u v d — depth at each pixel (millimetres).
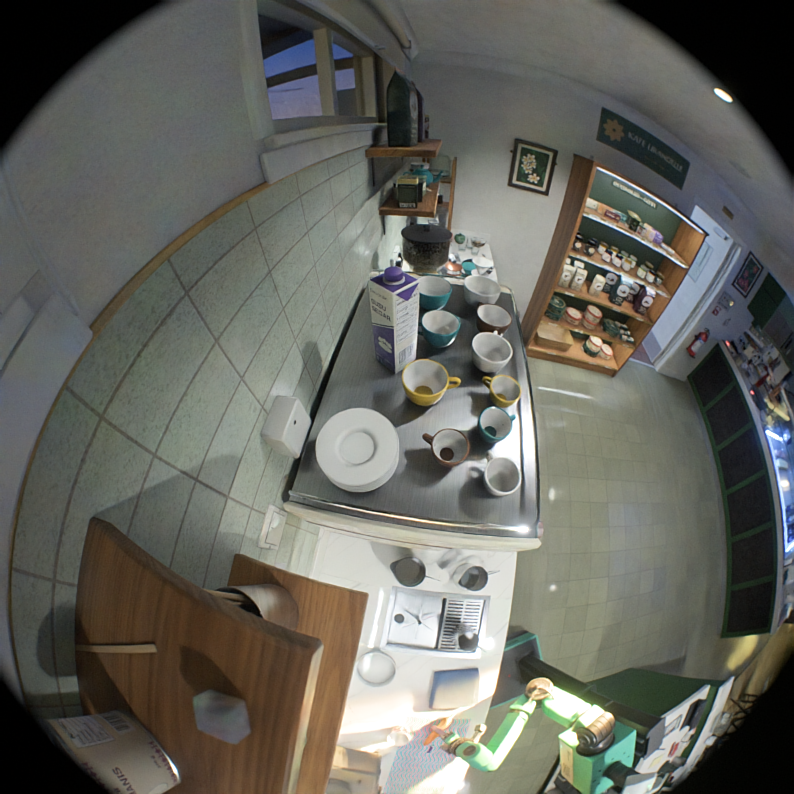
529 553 1536
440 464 469
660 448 1816
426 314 624
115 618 82
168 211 151
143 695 55
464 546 468
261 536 420
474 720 465
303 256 436
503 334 630
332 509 460
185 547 241
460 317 704
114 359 144
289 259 394
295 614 288
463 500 460
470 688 527
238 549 355
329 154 382
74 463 109
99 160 52
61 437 97
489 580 735
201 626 94
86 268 94
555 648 1147
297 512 457
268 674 85
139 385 177
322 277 539
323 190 430
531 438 515
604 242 1448
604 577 1351
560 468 1829
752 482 879
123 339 150
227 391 314
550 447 1924
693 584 1052
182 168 138
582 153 943
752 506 804
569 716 291
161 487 211
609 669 928
